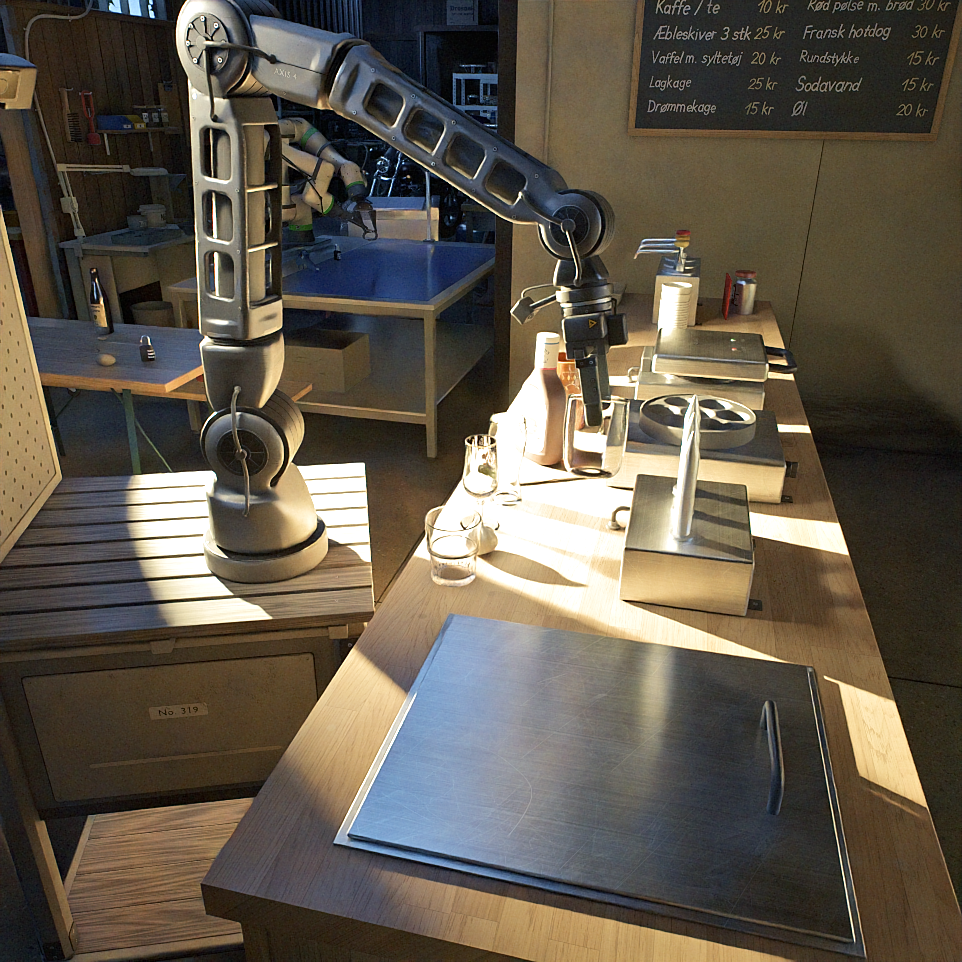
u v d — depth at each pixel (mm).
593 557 1245
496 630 1056
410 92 966
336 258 4485
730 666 993
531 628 1061
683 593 1109
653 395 1799
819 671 1001
